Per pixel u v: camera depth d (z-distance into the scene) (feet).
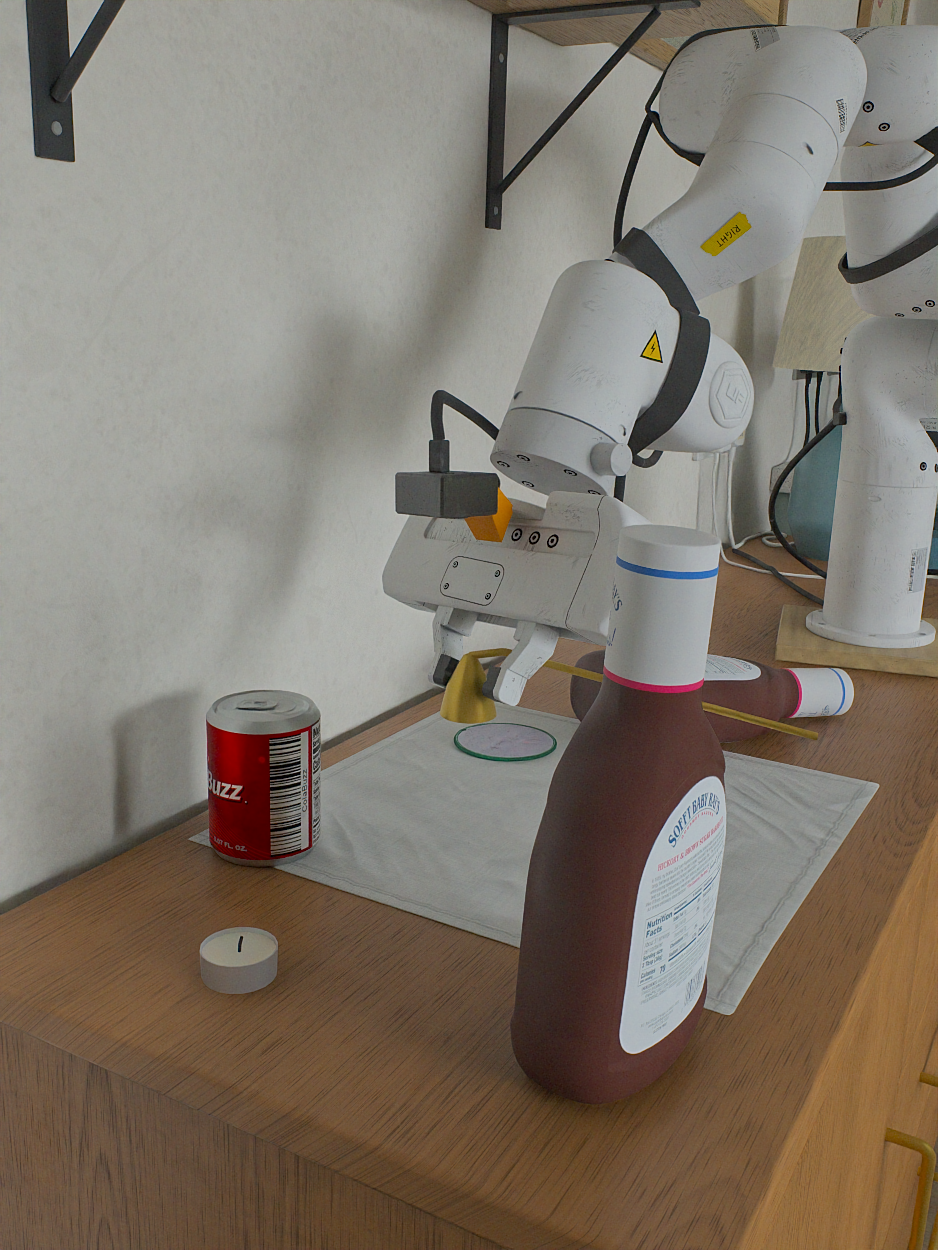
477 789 2.694
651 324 2.292
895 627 3.816
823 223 6.533
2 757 2.117
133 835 2.446
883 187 3.145
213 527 2.516
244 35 2.370
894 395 3.652
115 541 2.276
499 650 2.249
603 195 3.971
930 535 3.803
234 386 2.506
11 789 2.146
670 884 1.554
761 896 2.238
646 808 1.502
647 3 2.971
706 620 1.531
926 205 3.261
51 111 1.981
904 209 3.256
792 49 2.641
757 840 2.478
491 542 2.306
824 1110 1.801
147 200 2.214
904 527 3.730
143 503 2.325
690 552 1.483
